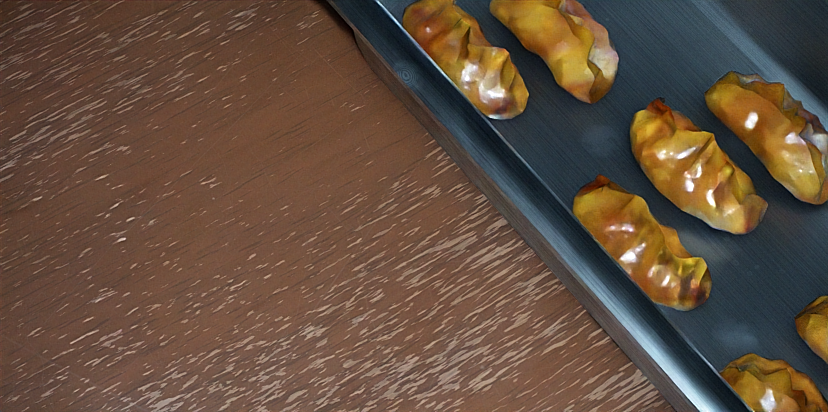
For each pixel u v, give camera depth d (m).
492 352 0.579
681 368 0.508
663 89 0.641
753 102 0.619
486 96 0.617
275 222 0.599
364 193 0.608
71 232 0.591
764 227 0.612
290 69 0.634
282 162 0.613
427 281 0.591
